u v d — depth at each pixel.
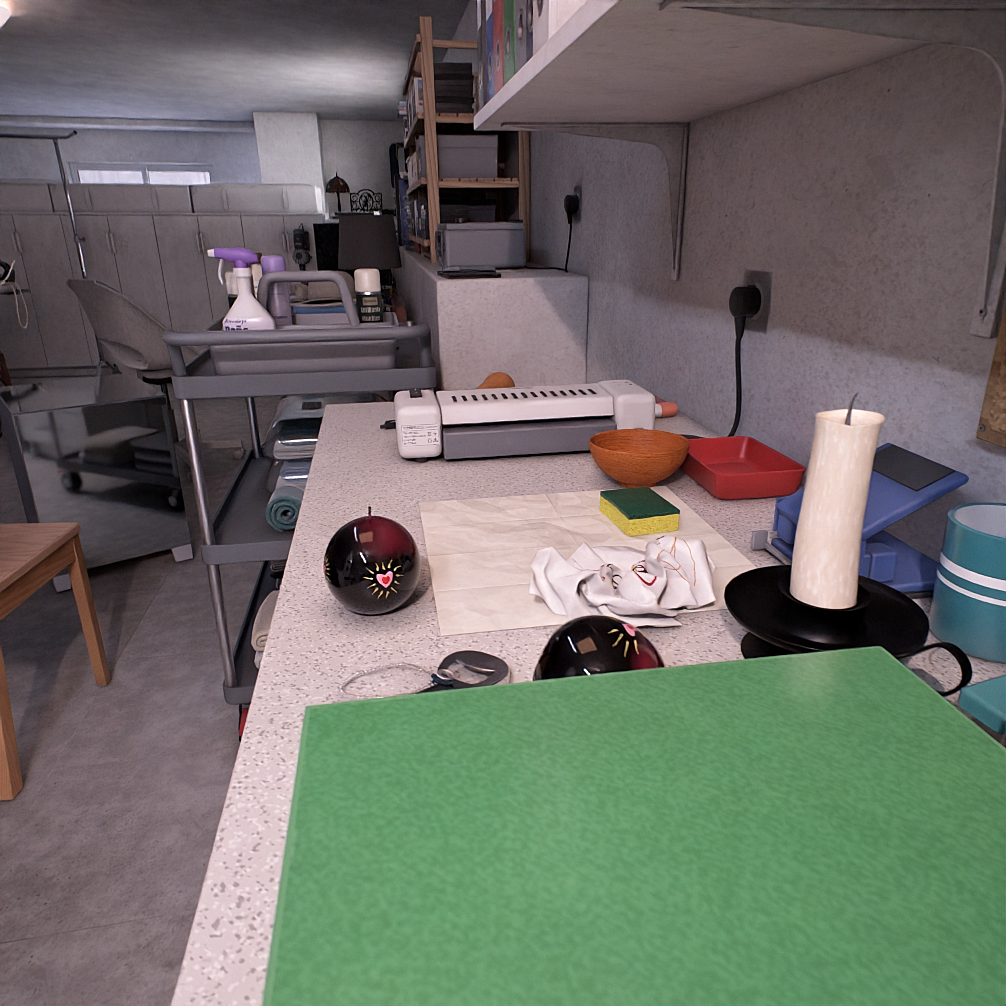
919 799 0.319
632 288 1.488
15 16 3.666
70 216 5.139
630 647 0.438
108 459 2.541
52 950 1.322
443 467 1.004
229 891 0.374
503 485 0.933
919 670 0.546
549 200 2.127
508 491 0.912
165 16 3.621
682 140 1.193
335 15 3.587
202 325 5.788
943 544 0.573
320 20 3.675
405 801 0.319
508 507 0.859
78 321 5.643
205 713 1.930
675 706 0.379
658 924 0.264
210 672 2.104
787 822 0.307
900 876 0.282
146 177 8.297
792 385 0.933
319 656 0.571
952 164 0.662
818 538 0.516
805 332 0.898
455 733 0.361
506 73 0.980
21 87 5.586
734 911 0.268
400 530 0.618
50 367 5.590
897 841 0.298
